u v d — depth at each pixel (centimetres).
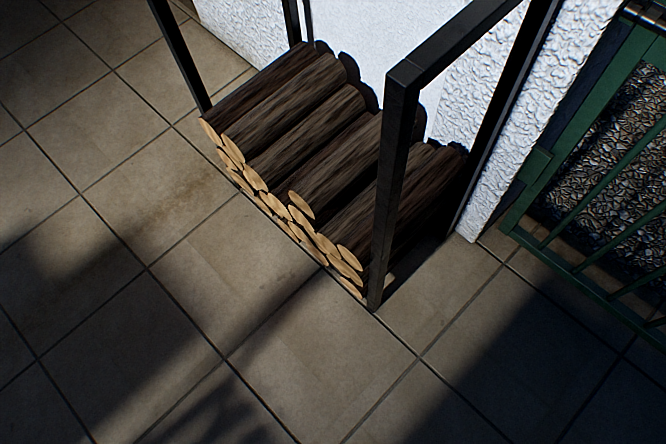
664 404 100.2
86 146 137.1
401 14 81.2
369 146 88.5
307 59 101.3
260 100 97.8
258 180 96.9
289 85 95.9
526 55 60.6
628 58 59.7
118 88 146.1
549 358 105.4
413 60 40.3
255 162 94.5
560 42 60.8
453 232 119.7
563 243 117.0
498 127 76.6
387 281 115.1
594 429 98.8
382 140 48.4
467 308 111.2
